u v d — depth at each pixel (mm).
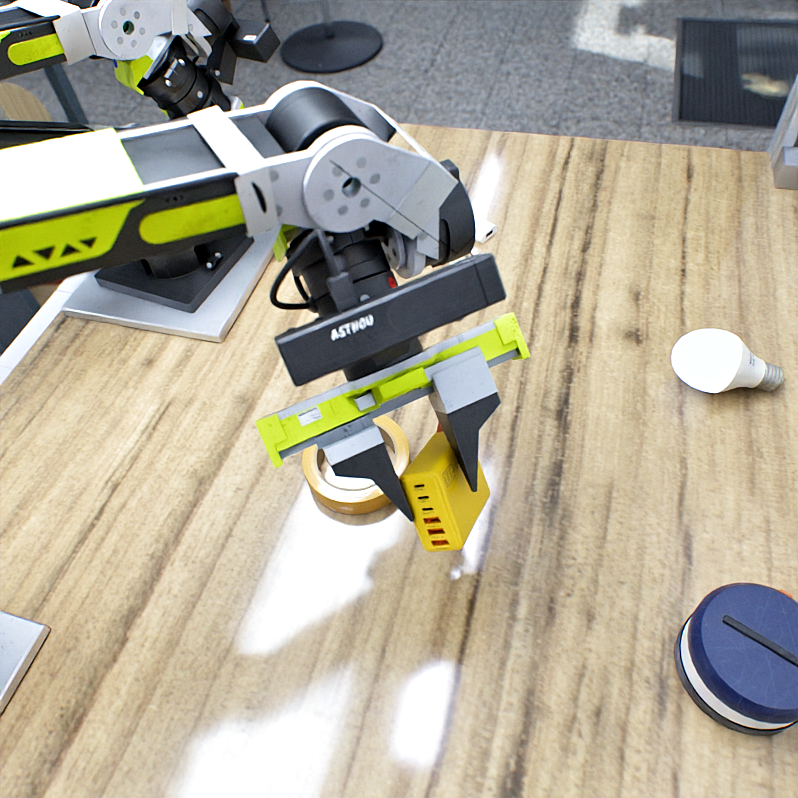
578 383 685
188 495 641
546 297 766
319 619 556
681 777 466
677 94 2607
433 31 3115
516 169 922
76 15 576
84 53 602
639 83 2688
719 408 652
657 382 678
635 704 497
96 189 309
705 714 489
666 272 773
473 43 3011
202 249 812
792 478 600
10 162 322
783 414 642
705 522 581
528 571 566
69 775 499
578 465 626
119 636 562
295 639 548
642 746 480
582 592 552
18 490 661
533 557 573
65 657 555
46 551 617
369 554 587
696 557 562
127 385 735
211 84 719
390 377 410
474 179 916
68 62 597
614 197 865
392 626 547
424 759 487
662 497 599
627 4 3122
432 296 344
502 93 2730
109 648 556
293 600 568
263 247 842
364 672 527
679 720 488
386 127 421
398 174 367
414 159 365
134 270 810
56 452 686
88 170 320
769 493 593
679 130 2465
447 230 427
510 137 970
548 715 498
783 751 471
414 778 480
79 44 594
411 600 559
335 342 336
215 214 331
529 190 890
